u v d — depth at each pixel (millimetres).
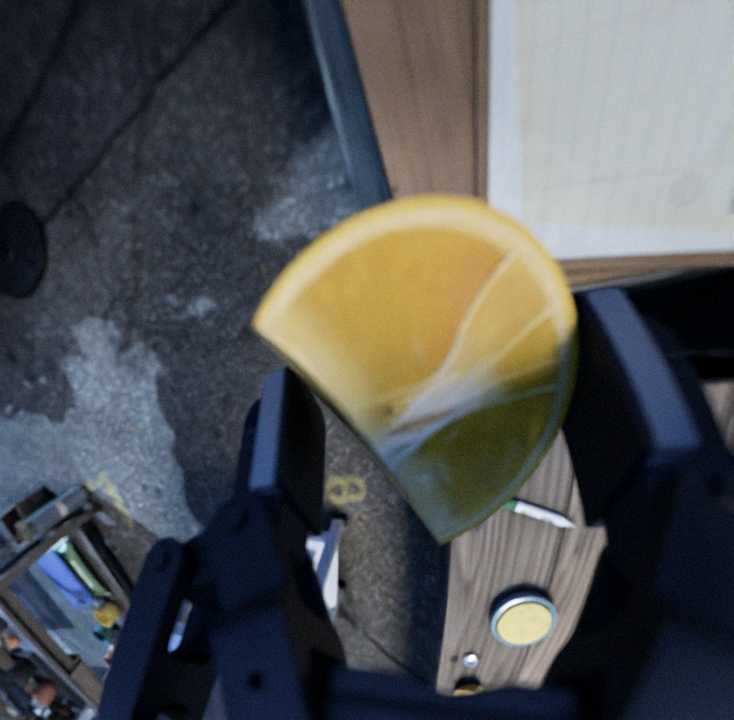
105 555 2031
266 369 865
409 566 1181
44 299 854
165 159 408
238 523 52
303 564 65
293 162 358
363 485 1036
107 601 1994
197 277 685
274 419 54
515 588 316
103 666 3565
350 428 59
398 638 1480
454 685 483
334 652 58
